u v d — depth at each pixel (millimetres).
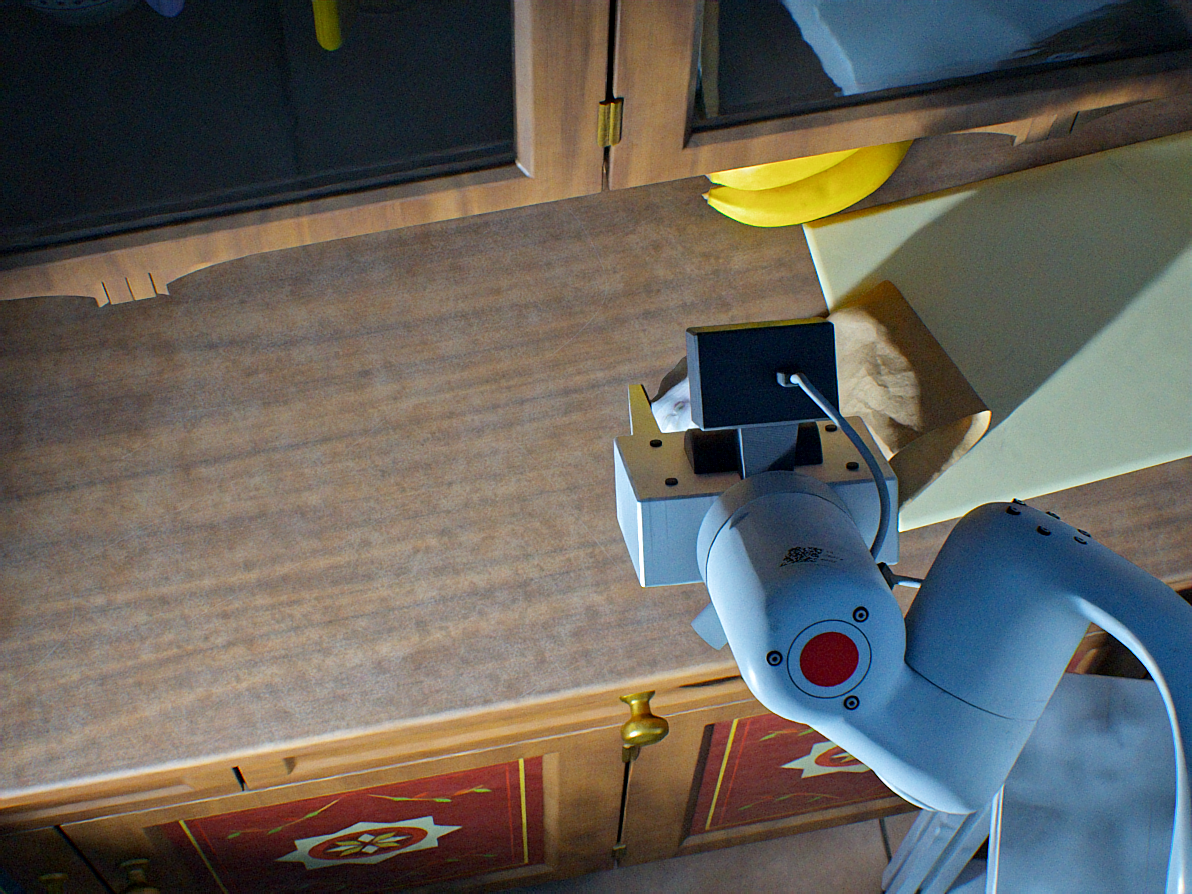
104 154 1540
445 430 1907
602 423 1909
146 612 1869
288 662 1861
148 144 1420
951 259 1944
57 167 1424
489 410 1911
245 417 1908
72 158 1539
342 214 1515
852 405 1891
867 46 1562
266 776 2010
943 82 1530
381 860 2409
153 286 1616
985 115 1552
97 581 1875
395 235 1946
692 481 1471
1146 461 1904
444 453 1902
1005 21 1474
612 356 1922
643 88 1440
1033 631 1331
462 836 2376
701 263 1942
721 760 2284
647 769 2228
